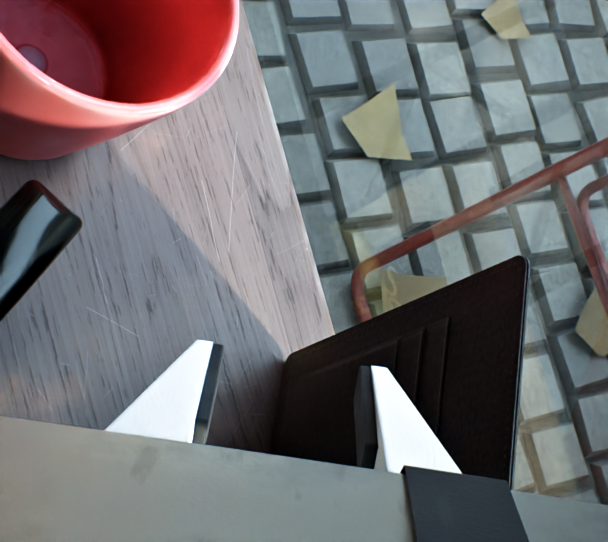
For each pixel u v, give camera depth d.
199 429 0.192
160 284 0.543
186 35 0.502
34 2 0.540
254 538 0.122
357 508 0.130
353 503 0.131
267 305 0.566
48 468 0.128
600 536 0.133
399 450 0.185
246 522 0.124
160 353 0.534
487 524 0.129
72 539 0.117
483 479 0.140
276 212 0.582
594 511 0.138
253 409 0.549
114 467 0.131
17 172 0.524
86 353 0.518
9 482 0.125
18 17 0.534
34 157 0.519
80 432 0.137
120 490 0.126
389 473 0.139
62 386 0.509
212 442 0.535
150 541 0.118
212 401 0.199
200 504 0.126
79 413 0.510
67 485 0.126
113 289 0.531
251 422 0.547
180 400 0.191
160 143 0.561
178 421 0.183
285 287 0.573
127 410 0.184
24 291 0.428
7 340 0.503
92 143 0.494
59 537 0.117
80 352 0.517
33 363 0.506
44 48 0.536
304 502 0.130
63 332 0.515
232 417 0.543
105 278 0.531
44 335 0.511
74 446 0.134
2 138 0.496
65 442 0.134
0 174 0.520
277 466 0.137
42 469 0.128
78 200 0.534
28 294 0.512
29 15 0.537
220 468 0.134
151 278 0.541
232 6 0.481
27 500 0.122
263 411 0.551
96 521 0.120
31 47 0.532
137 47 0.532
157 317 0.538
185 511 0.124
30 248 0.429
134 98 0.522
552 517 0.135
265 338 0.561
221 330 0.551
